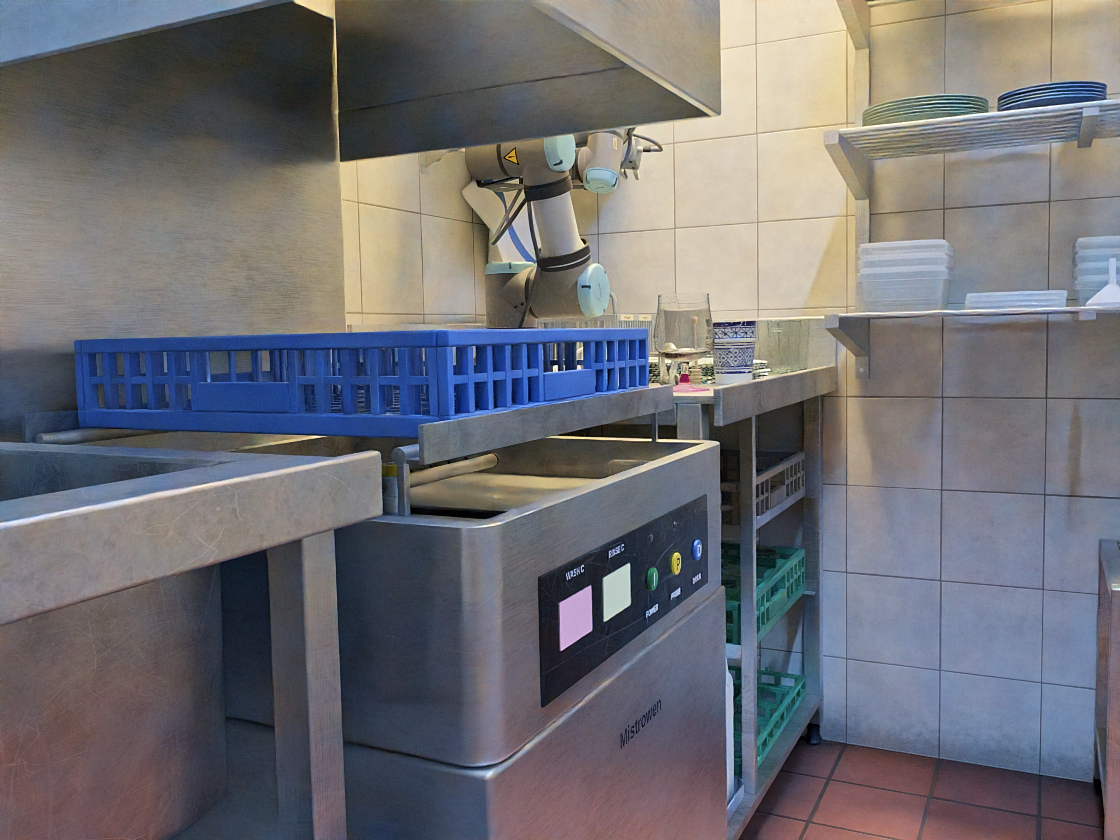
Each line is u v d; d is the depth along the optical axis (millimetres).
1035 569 2053
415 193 1943
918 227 2103
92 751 660
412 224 1935
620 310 2428
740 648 1779
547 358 1205
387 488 1206
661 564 1142
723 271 2303
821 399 2202
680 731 1221
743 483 1731
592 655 971
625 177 1985
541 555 876
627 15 1034
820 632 2232
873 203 2140
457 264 2084
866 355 2140
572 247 1614
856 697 2242
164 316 1308
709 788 1332
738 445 2320
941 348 2101
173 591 719
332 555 760
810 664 2243
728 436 2329
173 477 685
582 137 2280
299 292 1543
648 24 1089
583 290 1618
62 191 1170
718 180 2291
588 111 1412
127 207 1253
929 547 2144
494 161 1574
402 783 843
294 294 1533
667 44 1143
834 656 2257
